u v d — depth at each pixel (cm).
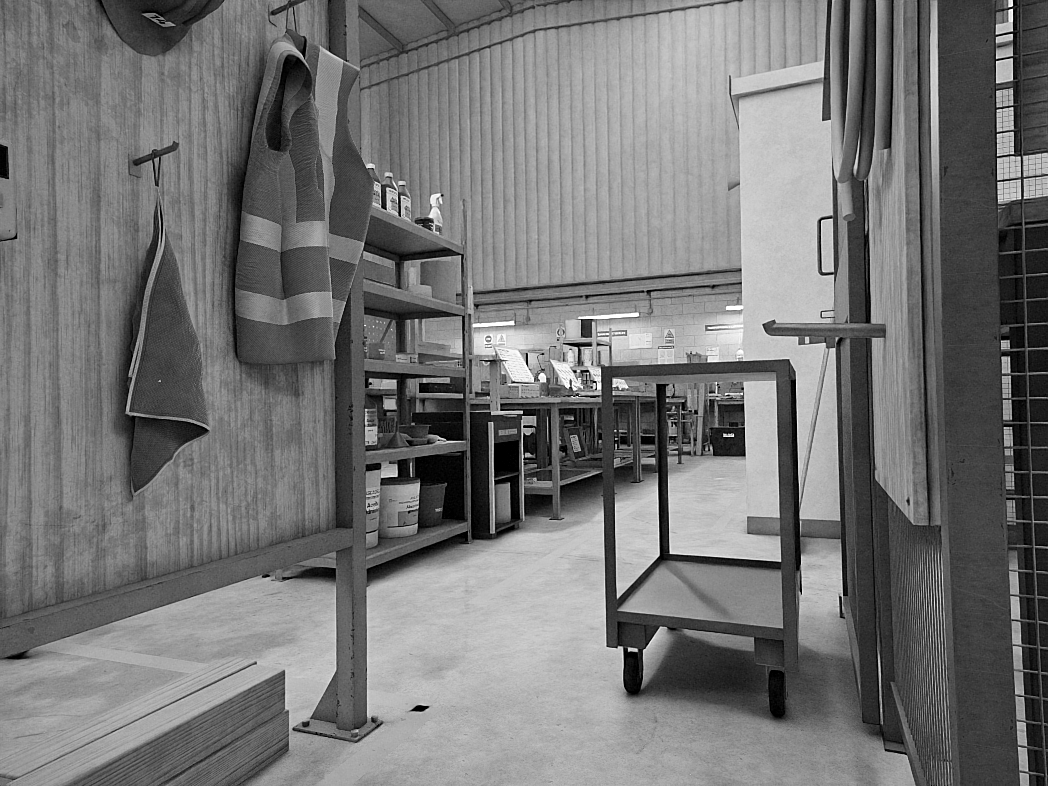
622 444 1276.5
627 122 1312.6
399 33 1463.0
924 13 80.5
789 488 157.5
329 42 161.8
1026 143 71.9
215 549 127.8
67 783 107.4
